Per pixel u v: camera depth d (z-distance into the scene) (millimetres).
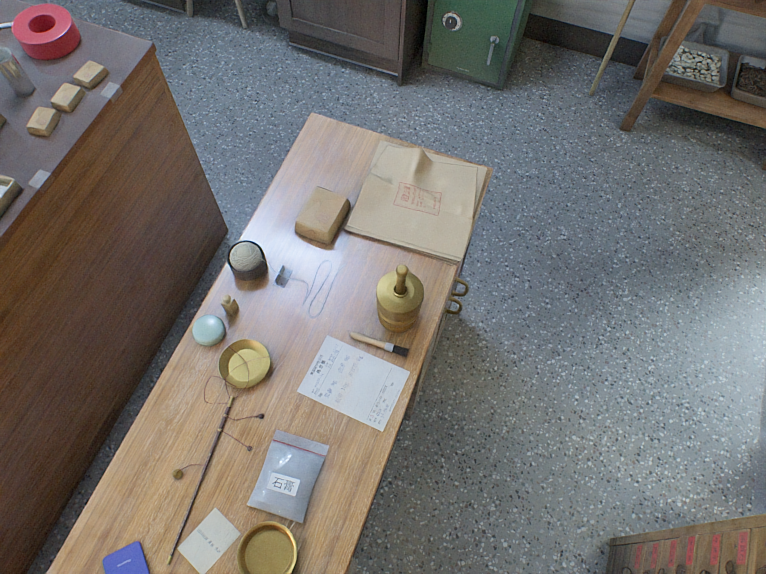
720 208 2579
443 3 2578
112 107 1557
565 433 2131
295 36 2930
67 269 1600
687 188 2624
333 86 2865
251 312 1377
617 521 2002
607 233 2513
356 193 1532
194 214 2165
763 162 2682
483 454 2094
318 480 1211
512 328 2311
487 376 2222
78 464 1982
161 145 1824
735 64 2633
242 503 1190
